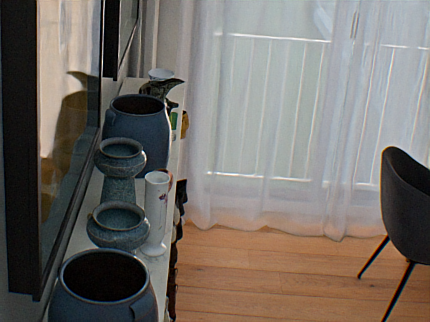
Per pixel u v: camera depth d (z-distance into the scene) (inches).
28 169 43.79
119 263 56.54
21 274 46.55
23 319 52.59
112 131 85.12
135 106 91.46
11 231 45.49
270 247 142.73
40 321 59.67
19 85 41.99
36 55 40.89
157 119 84.66
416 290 128.10
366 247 142.95
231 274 133.25
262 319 120.10
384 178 116.01
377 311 122.10
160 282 65.42
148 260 68.91
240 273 133.63
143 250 70.00
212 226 150.30
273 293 127.55
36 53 40.85
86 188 84.07
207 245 143.01
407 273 113.39
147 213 68.48
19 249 45.88
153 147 84.51
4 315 46.38
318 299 125.76
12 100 42.37
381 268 135.44
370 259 129.61
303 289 128.77
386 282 130.80
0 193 43.61
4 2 40.42
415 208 106.96
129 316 50.01
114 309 49.49
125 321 49.84
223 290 128.23
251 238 145.96
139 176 85.54
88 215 74.60
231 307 123.32
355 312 121.93
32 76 41.35
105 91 96.65
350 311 122.23
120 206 63.86
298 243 144.33
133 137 83.83
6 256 46.10
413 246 109.64
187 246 142.46
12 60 41.53
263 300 125.43
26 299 53.30
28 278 46.58
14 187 44.35
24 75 41.74
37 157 43.08
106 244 59.54
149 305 50.68
